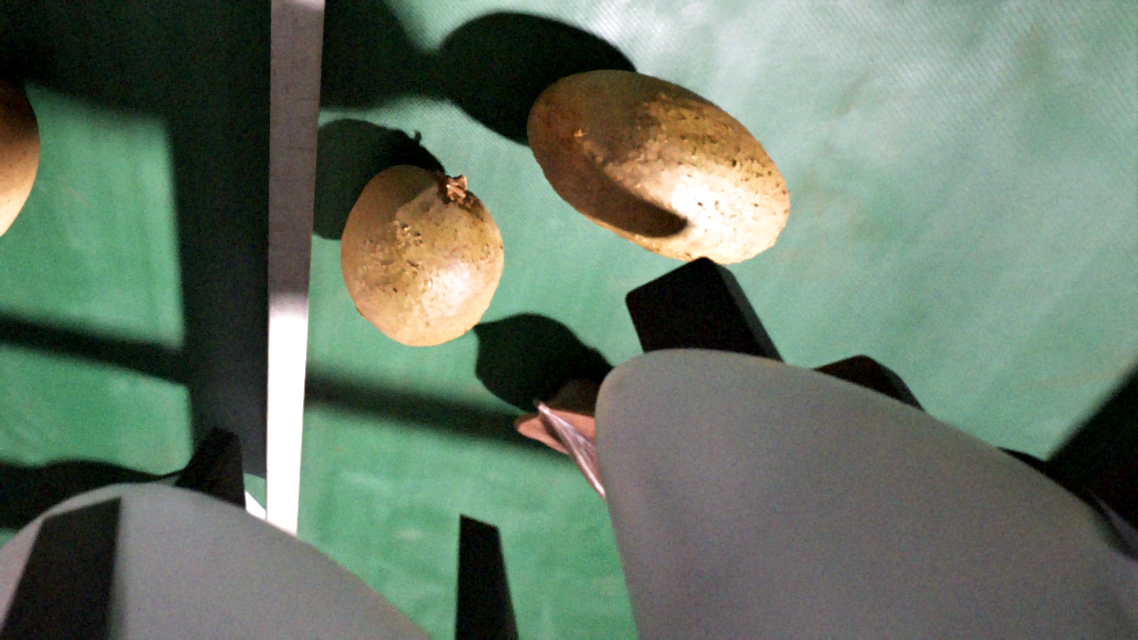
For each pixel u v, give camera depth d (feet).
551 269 0.578
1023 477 0.186
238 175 0.628
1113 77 0.400
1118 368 0.481
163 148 0.638
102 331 0.802
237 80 0.578
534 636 0.847
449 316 0.457
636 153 0.370
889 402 0.207
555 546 0.752
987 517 0.172
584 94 0.415
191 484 0.213
